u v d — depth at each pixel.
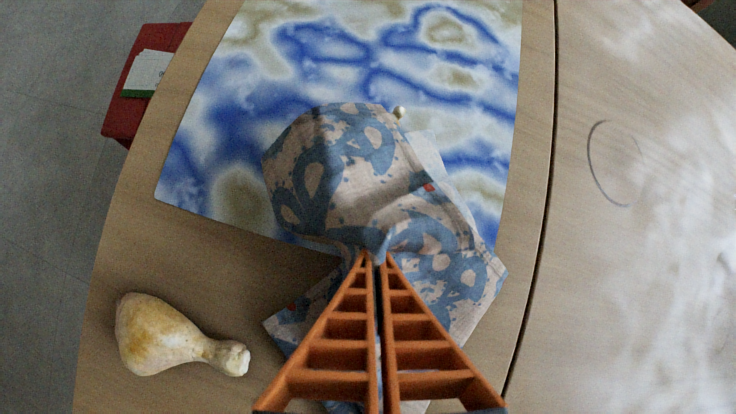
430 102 0.256
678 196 0.287
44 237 0.830
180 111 0.231
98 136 0.913
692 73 0.332
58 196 0.860
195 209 0.221
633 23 0.323
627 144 0.283
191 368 0.203
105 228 0.209
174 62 0.236
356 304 0.133
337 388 0.099
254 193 0.228
